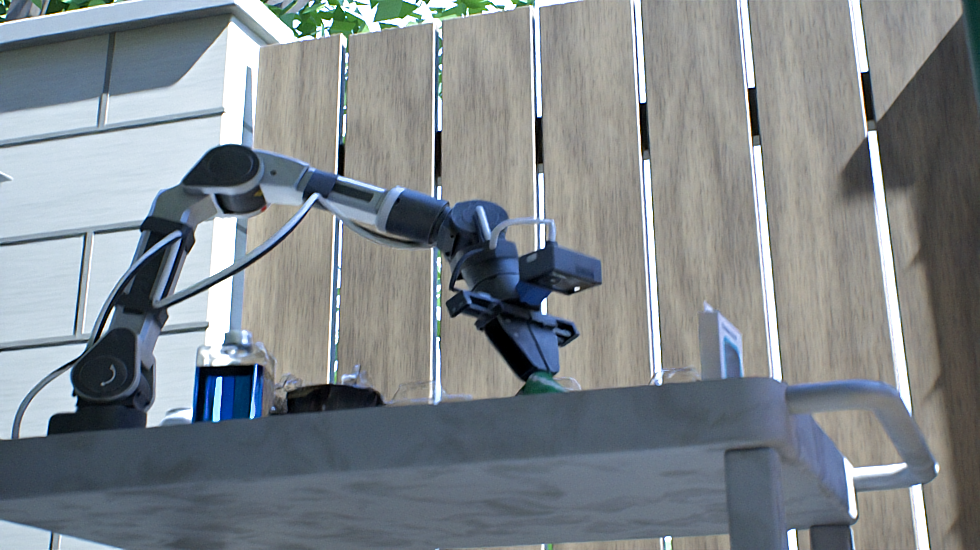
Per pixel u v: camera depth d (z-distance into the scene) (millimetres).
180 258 1572
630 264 2059
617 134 2145
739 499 1227
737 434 1240
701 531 1648
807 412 1272
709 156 2086
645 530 1639
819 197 2013
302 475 1351
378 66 2320
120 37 2439
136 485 1398
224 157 1602
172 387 2149
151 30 2424
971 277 1907
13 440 1458
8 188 2388
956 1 2063
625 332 2023
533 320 1519
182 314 2193
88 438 1433
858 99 2051
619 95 2169
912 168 1988
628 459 1286
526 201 2148
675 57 2165
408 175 2226
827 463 1442
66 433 1496
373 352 2129
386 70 2313
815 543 1601
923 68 2039
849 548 1590
